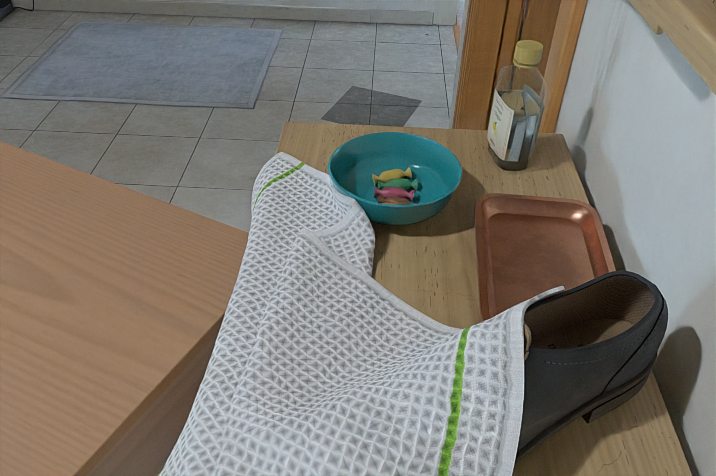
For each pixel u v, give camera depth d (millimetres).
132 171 2340
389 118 2672
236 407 481
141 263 839
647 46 639
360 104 2761
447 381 435
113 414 662
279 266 630
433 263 642
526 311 454
